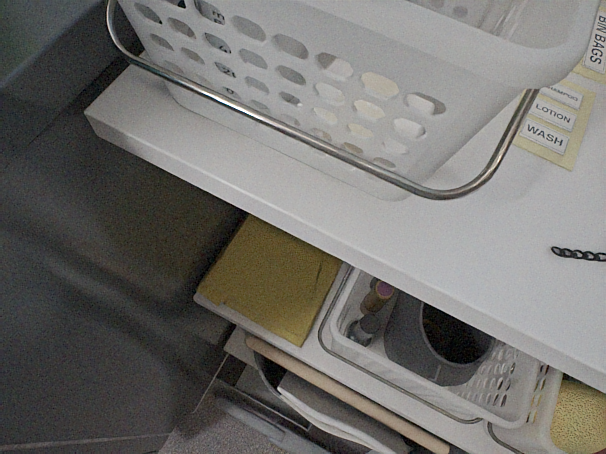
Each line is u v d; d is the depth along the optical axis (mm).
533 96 135
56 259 232
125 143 194
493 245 174
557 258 173
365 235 171
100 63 192
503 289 166
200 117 191
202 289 461
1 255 194
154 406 554
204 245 444
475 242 174
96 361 335
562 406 362
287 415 845
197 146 184
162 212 322
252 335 594
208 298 456
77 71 182
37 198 198
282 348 451
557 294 166
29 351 248
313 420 544
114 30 163
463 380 372
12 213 189
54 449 338
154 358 464
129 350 388
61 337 273
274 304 451
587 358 156
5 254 196
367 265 177
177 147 183
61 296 252
